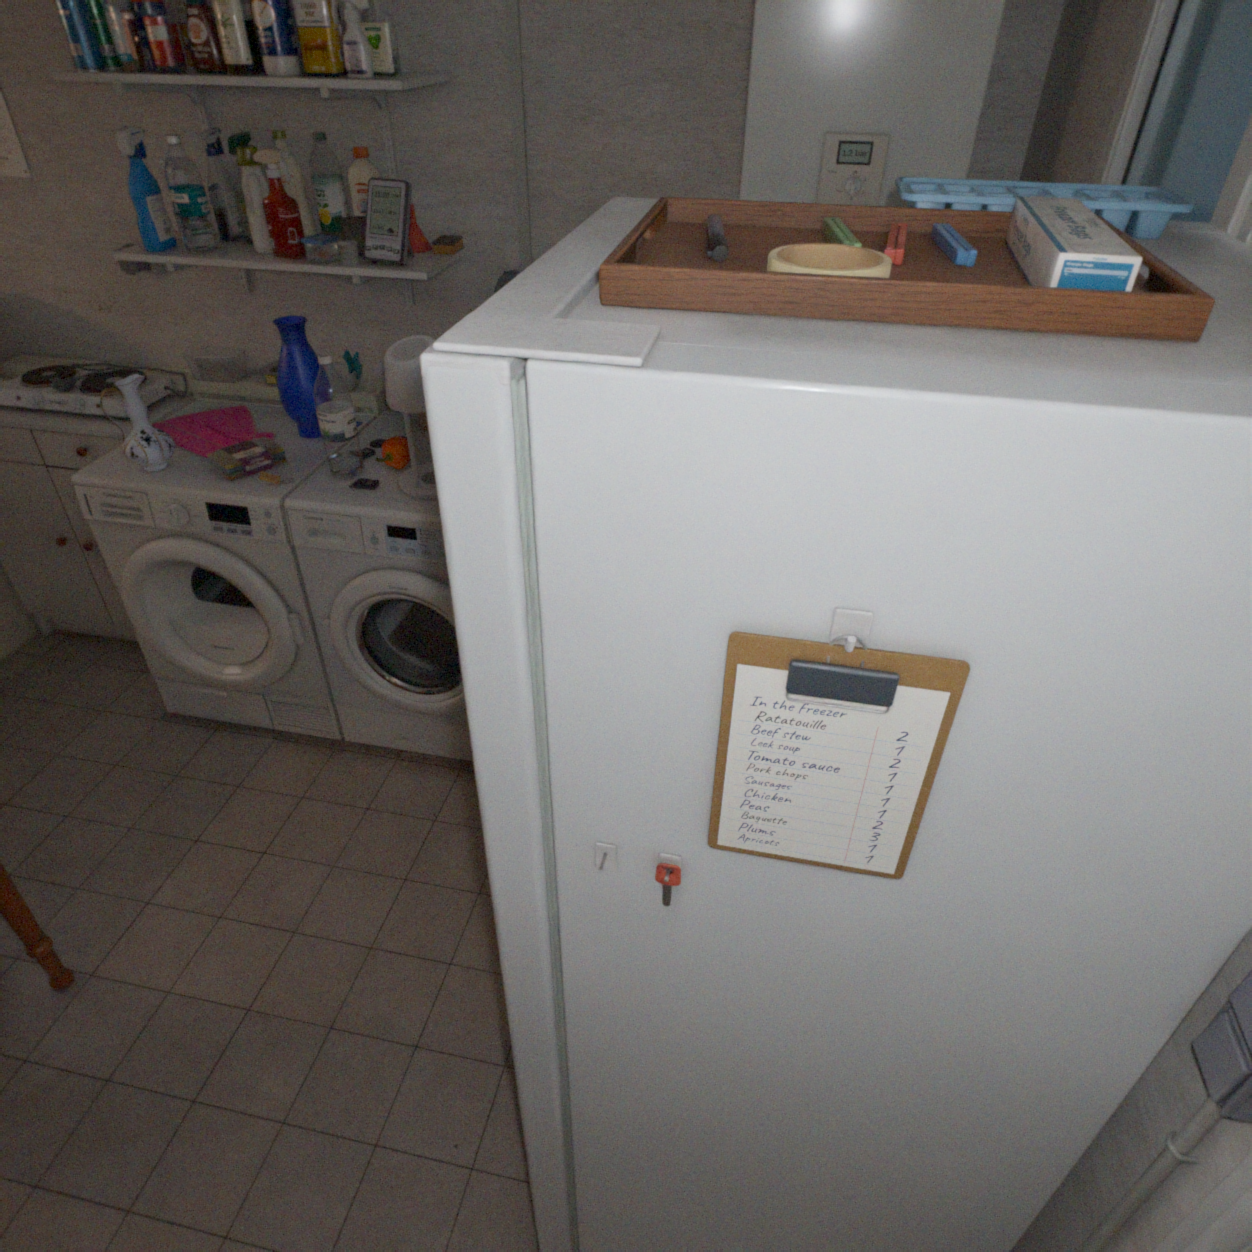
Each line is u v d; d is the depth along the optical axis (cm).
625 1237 131.5
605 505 57.0
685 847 75.5
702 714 66.0
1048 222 65.3
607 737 69.6
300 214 226.6
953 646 57.8
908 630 57.8
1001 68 186.1
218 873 221.5
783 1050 91.4
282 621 229.1
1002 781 63.7
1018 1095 87.2
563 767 72.8
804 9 158.4
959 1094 89.3
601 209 93.5
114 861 224.3
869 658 58.5
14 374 275.3
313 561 219.7
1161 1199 83.6
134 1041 185.4
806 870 74.0
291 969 199.6
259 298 253.5
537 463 56.2
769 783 67.3
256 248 221.5
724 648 61.9
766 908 78.1
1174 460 47.8
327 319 252.9
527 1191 162.5
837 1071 91.6
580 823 76.6
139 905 213.4
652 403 52.2
